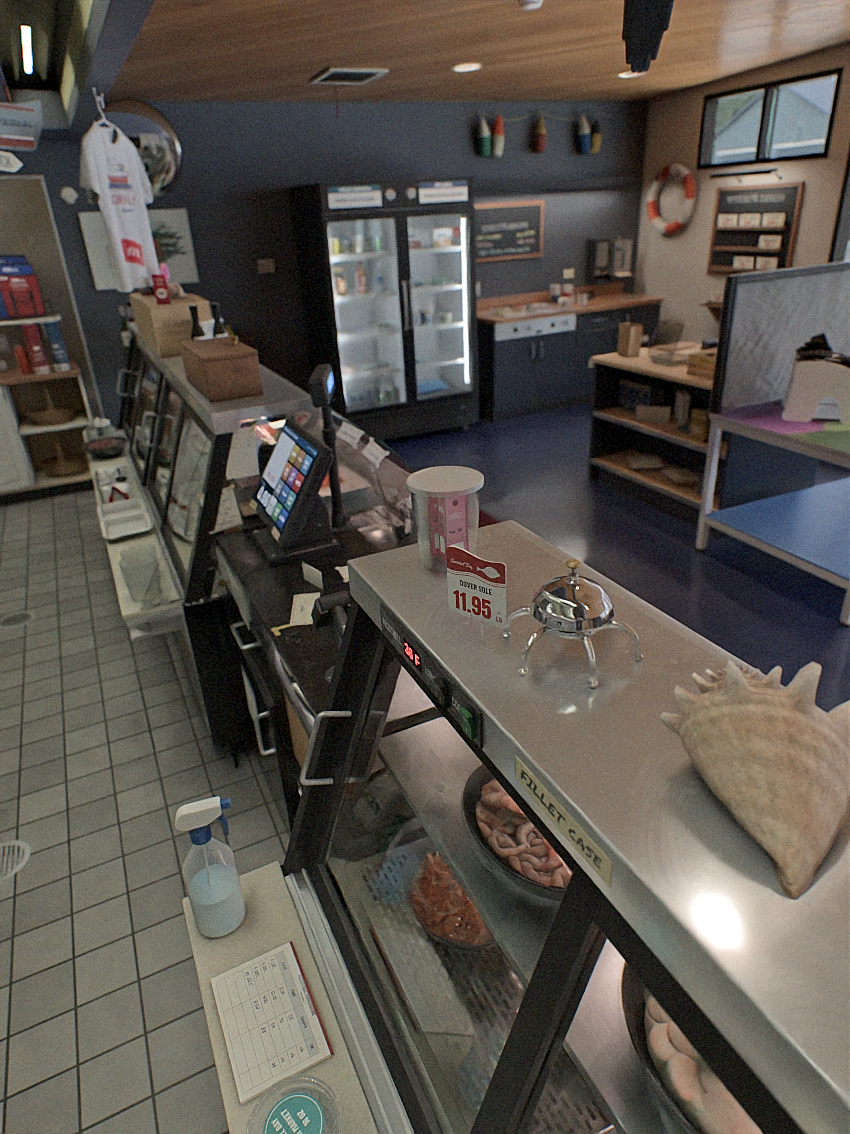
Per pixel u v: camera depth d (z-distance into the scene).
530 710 0.820
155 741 2.829
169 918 2.111
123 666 3.319
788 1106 0.510
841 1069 0.475
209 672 2.470
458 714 0.891
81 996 1.915
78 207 5.175
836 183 5.379
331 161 5.776
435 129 6.030
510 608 1.028
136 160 3.379
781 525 3.764
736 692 0.646
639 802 0.688
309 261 5.665
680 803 0.685
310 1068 1.041
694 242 6.657
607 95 6.320
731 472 4.045
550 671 0.886
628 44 0.758
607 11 3.818
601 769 0.730
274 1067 1.040
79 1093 1.705
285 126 5.545
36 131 2.974
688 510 4.414
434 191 5.490
